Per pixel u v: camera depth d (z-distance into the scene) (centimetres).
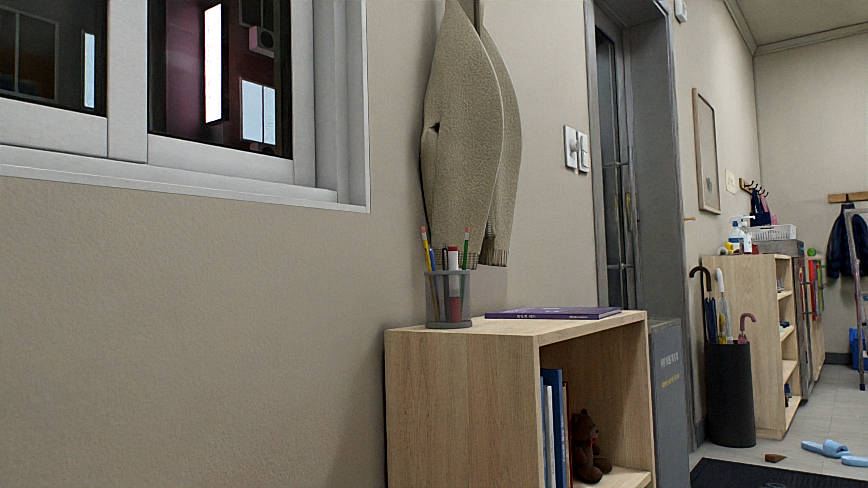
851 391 391.3
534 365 84.7
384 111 107.4
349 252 97.7
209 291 76.3
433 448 94.3
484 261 117.3
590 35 194.6
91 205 65.2
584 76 191.0
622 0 266.1
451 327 99.0
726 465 250.9
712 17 389.3
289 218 87.8
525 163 152.5
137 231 69.1
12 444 57.8
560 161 170.9
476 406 90.0
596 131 193.4
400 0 113.5
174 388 71.6
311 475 88.1
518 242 146.5
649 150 286.8
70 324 62.7
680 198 280.8
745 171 465.1
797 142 521.6
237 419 78.4
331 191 100.8
